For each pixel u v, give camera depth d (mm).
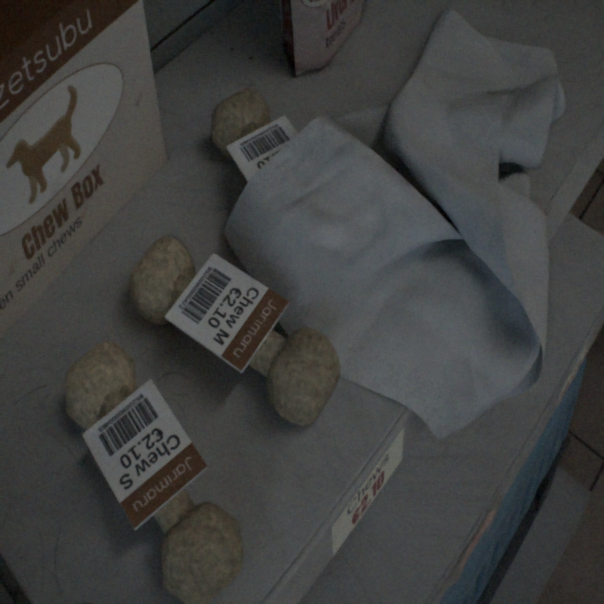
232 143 580
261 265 534
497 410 896
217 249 569
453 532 819
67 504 465
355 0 669
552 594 1353
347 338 520
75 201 552
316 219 525
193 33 706
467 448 872
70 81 506
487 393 514
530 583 1243
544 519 1302
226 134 593
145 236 580
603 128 625
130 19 531
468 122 575
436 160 552
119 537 453
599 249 1018
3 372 520
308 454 478
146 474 438
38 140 501
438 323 518
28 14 478
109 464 442
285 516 457
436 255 552
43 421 498
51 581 438
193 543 408
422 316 521
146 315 518
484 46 681
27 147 495
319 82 665
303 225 524
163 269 512
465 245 551
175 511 427
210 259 520
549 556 1265
